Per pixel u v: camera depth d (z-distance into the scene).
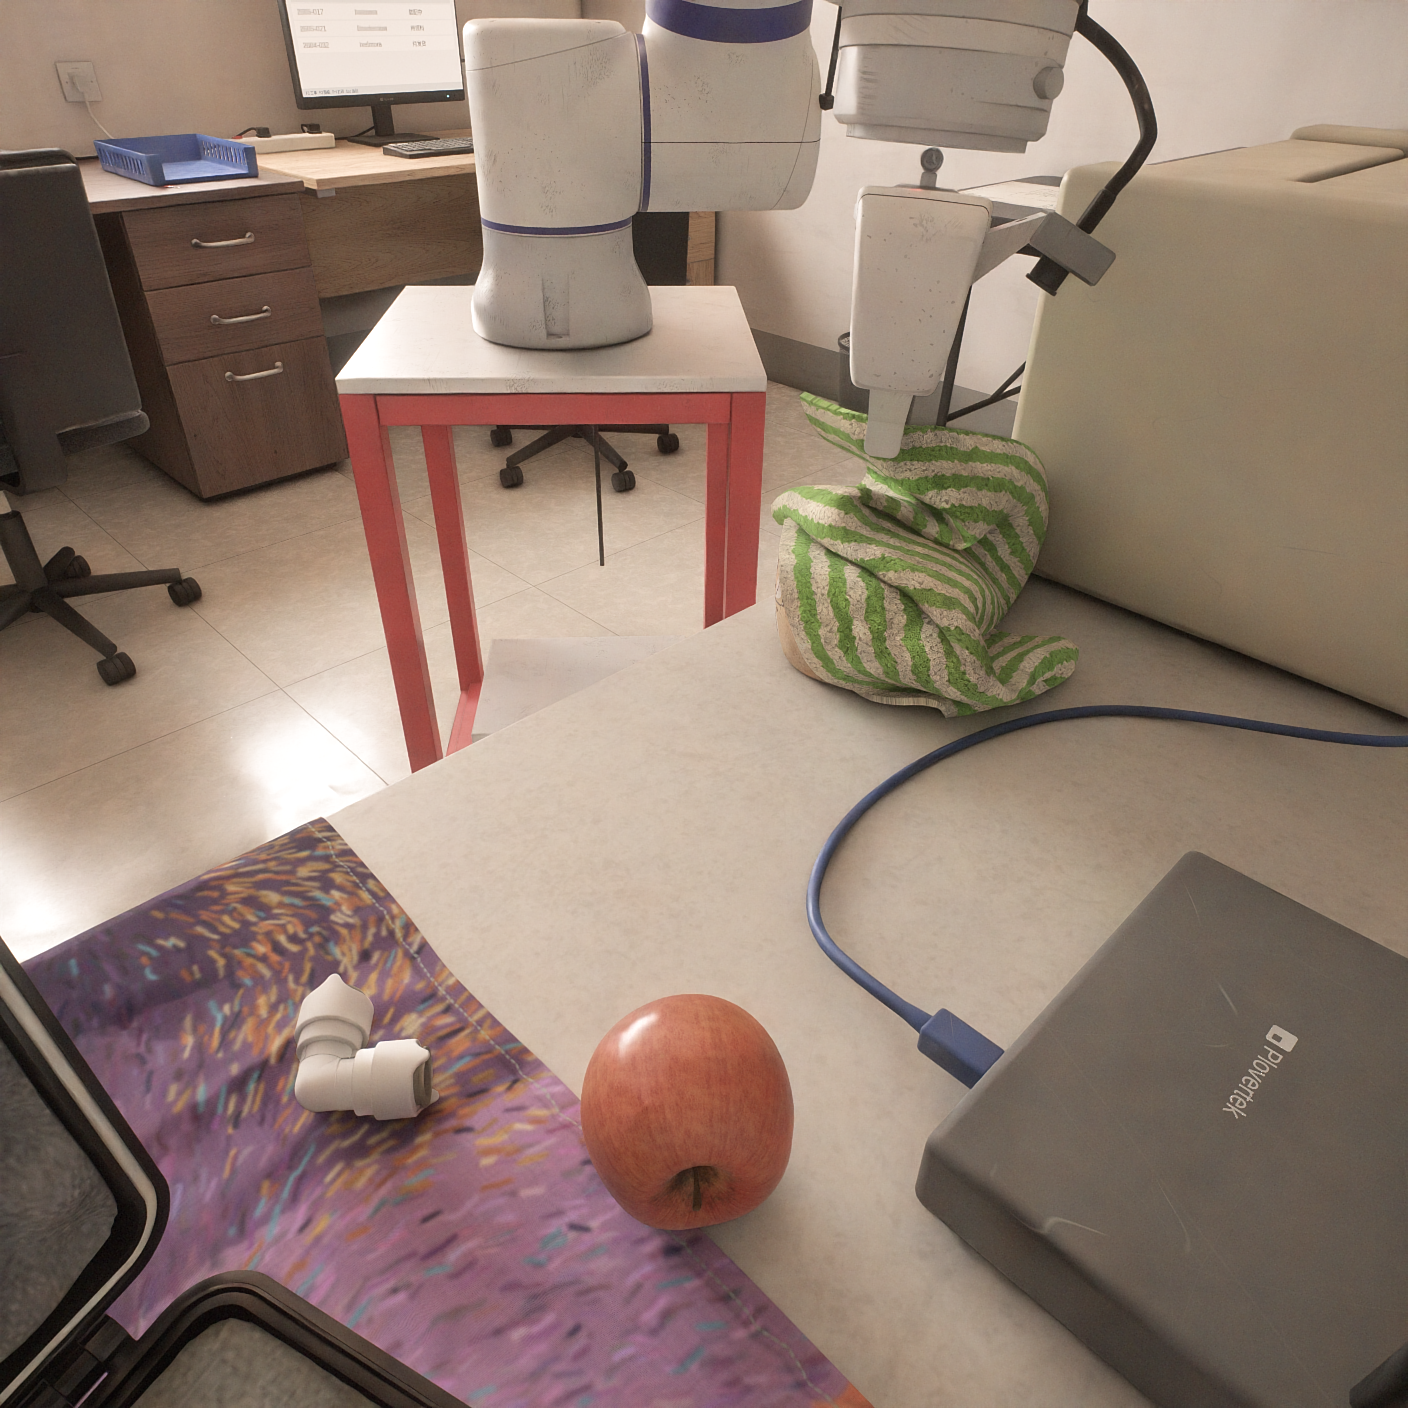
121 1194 0.222
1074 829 0.455
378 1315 0.284
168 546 2.430
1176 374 0.528
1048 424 0.591
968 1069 0.325
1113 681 0.554
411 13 2.922
